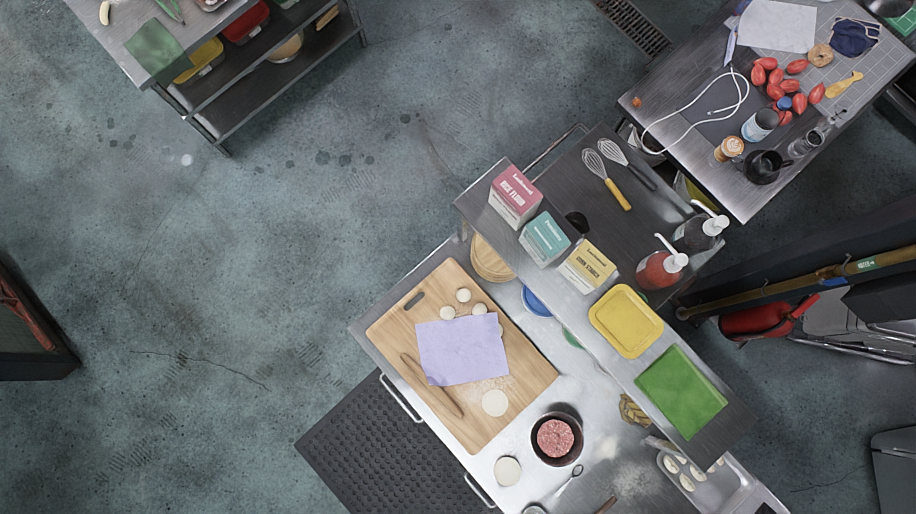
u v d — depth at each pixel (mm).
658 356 1520
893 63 2305
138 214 2972
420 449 2747
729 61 2305
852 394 2765
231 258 2925
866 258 1533
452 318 1955
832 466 2709
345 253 2921
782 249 2048
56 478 2750
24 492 2741
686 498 1892
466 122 3034
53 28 3163
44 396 2818
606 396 1952
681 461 1897
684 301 2781
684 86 2303
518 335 1962
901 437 2541
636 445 1923
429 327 1970
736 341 2658
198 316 2876
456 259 2041
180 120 3059
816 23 2340
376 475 2724
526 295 1897
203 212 2969
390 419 2773
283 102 3068
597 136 2061
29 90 3101
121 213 2974
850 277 1690
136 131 3051
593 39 3106
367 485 2717
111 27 2219
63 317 2884
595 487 1902
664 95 2297
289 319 2866
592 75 3069
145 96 3085
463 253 2045
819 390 2770
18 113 3079
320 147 3021
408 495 2712
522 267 1567
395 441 2750
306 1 2615
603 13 3131
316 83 3084
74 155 3033
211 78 2556
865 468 2706
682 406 1489
